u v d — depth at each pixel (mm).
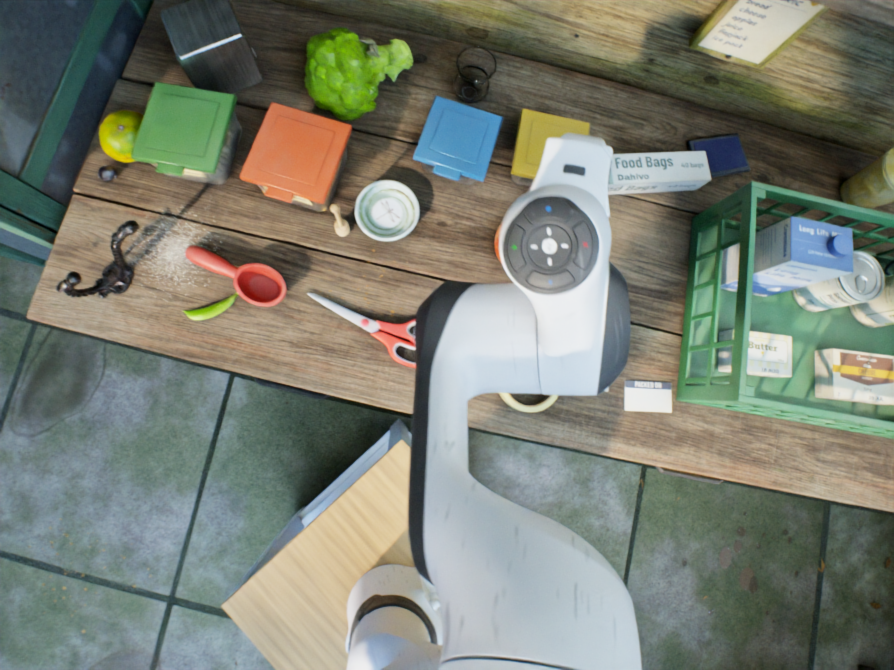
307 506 1431
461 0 880
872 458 838
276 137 782
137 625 1449
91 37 860
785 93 906
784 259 701
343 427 1611
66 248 814
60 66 817
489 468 1617
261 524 1535
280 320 817
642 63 924
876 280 779
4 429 1531
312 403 1619
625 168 858
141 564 1484
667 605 1565
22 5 713
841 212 751
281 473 1569
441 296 476
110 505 1511
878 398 806
